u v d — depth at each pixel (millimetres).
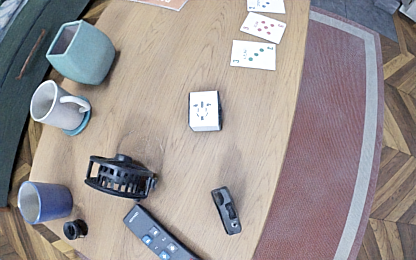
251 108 360
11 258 728
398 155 690
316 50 843
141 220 313
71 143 381
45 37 837
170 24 426
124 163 287
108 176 264
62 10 870
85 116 384
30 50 770
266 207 317
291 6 410
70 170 367
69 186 359
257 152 340
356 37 843
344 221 658
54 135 391
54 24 860
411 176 655
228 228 244
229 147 347
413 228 587
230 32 404
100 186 256
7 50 619
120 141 370
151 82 393
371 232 630
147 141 364
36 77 870
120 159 289
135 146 364
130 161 302
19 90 778
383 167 690
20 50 705
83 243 327
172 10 438
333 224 662
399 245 583
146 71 401
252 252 300
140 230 309
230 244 307
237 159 341
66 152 378
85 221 338
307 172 724
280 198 712
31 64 809
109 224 333
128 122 377
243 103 363
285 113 351
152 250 299
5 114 717
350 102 769
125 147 366
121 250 319
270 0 417
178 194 336
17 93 769
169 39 415
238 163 339
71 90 415
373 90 769
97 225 334
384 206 649
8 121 745
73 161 371
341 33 855
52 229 339
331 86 795
